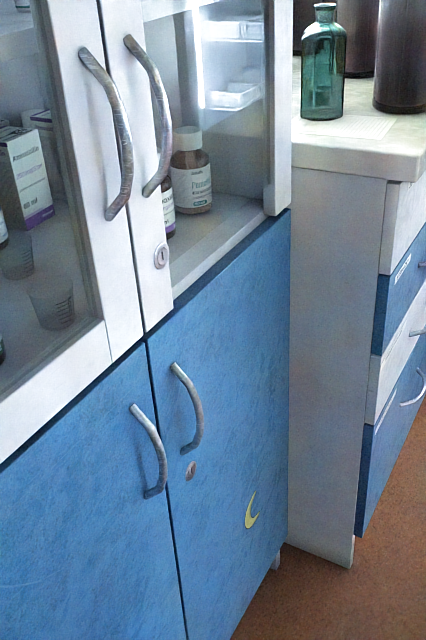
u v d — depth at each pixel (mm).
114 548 659
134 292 584
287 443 1102
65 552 582
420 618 1192
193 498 806
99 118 488
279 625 1195
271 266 857
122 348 588
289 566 1300
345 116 957
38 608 565
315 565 1299
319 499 1225
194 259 730
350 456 1127
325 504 1224
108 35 476
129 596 714
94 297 545
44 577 563
